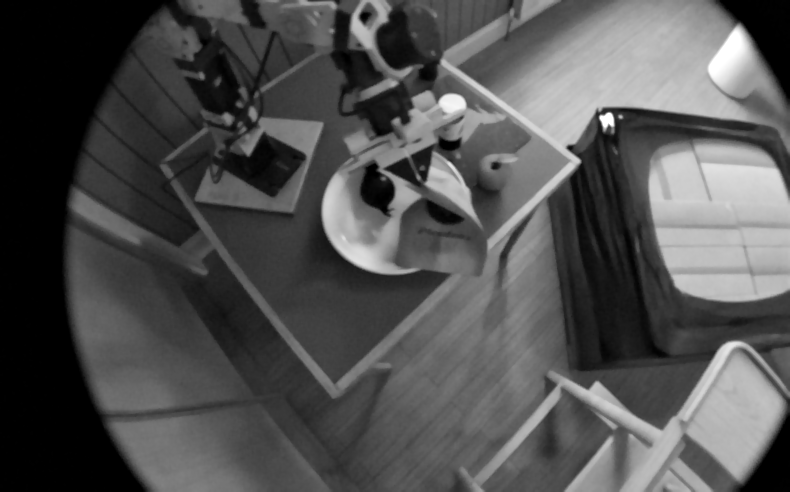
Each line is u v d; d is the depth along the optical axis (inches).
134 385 23.63
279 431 38.77
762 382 21.05
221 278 54.53
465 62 71.23
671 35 77.48
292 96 32.74
